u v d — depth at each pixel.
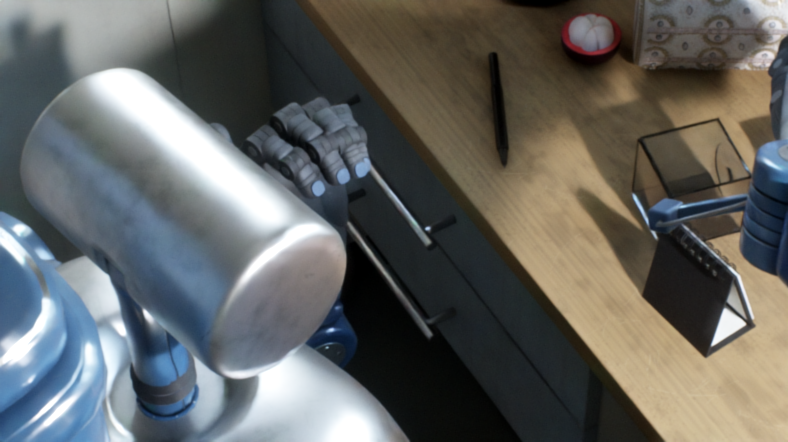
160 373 1.216
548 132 1.769
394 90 1.813
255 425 1.220
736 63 1.793
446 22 1.874
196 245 1.082
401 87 1.815
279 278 1.091
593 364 1.607
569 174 1.733
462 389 2.470
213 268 1.073
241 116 2.254
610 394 1.730
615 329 1.612
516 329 1.808
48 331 0.883
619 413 1.766
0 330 0.879
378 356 2.510
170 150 1.123
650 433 1.556
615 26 1.819
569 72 1.822
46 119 1.155
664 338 1.604
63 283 0.940
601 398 1.731
